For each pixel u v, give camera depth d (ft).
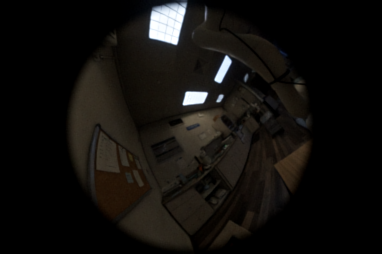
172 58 3.099
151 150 5.219
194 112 10.363
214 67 5.384
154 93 4.730
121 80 2.046
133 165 1.841
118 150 1.266
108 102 1.163
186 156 5.915
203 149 6.866
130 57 1.660
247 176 3.232
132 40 1.052
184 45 2.555
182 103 7.829
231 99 13.097
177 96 6.513
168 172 4.558
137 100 4.114
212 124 9.868
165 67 3.450
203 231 1.111
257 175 2.504
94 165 0.362
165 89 5.061
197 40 0.401
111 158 0.836
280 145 2.257
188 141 6.975
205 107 11.778
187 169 5.165
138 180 1.557
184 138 7.060
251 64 0.315
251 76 11.755
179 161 5.433
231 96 12.798
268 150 3.210
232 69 6.676
